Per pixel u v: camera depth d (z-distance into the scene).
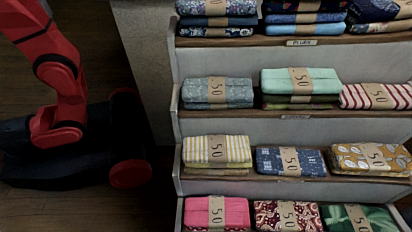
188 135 0.687
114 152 1.129
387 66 0.620
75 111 1.061
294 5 0.520
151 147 1.384
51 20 0.852
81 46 2.134
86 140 1.225
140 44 0.879
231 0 0.527
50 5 2.709
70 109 1.045
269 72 0.591
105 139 1.225
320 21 0.547
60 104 1.013
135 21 0.812
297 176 0.651
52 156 1.167
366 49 0.583
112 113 1.317
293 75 0.577
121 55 2.025
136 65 0.951
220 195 0.692
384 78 0.650
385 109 0.595
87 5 2.697
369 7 0.539
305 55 0.599
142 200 1.177
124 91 1.426
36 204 1.186
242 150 0.615
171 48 0.591
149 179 1.203
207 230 0.693
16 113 1.603
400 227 0.698
